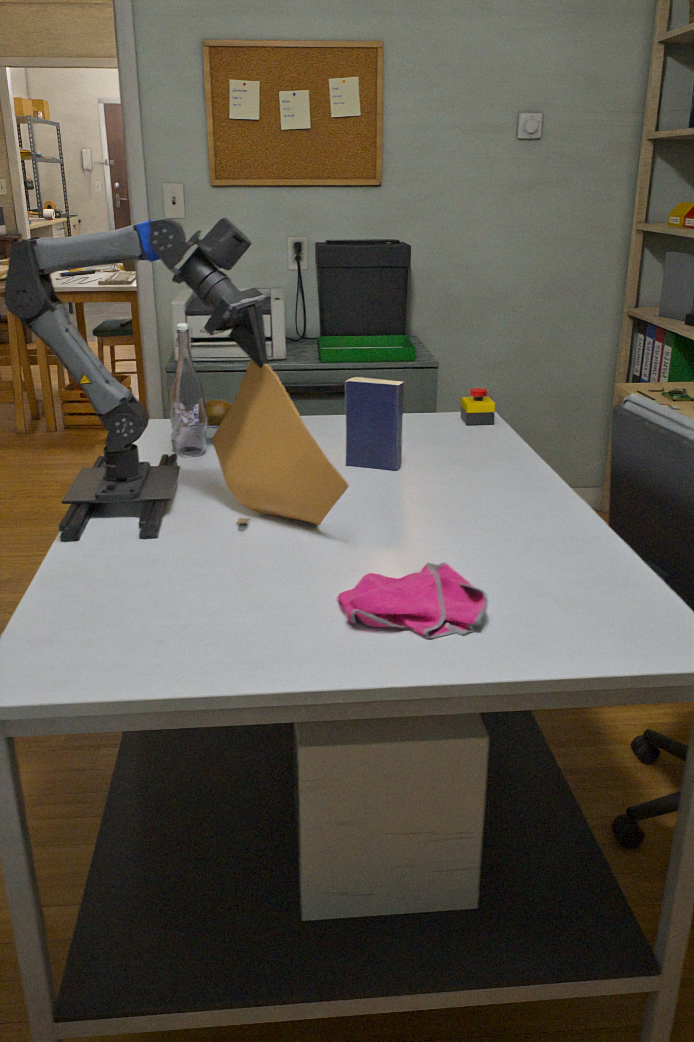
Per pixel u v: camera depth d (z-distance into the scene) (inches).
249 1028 56.67
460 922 53.25
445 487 67.44
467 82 120.14
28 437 184.31
